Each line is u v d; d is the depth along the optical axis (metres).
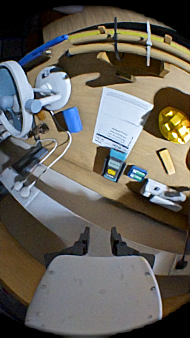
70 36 0.100
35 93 0.326
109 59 0.120
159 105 0.173
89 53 0.145
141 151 0.297
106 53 0.101
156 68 0.103
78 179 0.483
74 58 0.169
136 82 0.164
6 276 0.071
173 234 0.308
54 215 0.290
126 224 0.374
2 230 0.251
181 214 0.342
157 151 0.262
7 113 0.551
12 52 0.364
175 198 0.299
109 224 0.377
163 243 0.291
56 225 0.269
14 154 0.651
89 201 0.447
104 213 0.410
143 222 0.374
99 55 0.100
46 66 0.212
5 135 0.617
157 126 0.215
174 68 0.076
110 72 0.173
